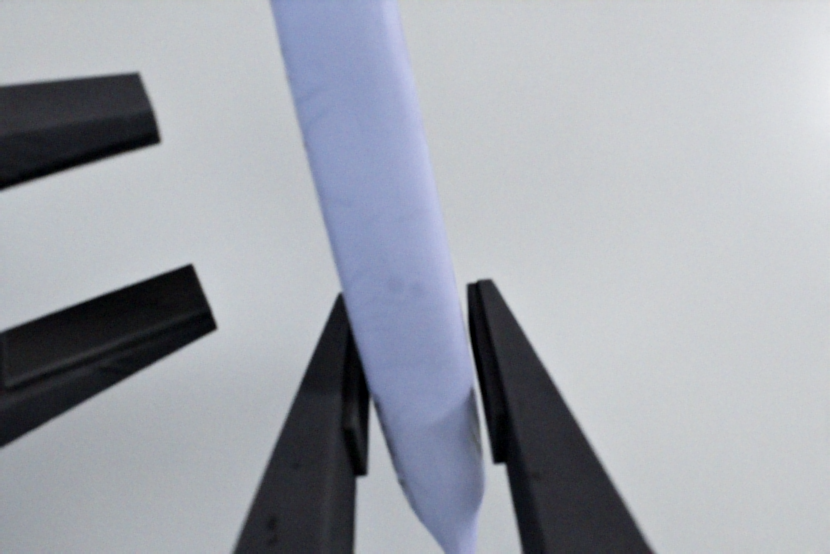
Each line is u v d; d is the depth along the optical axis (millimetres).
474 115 211
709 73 215
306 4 58
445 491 79
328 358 80
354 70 61
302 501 58
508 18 222
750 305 192
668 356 189
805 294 192
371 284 68
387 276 68
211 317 79
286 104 214
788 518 174
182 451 184
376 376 73
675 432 183
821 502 175
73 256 202
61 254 202
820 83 213
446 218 202
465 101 213
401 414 74
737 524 174
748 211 200
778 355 187
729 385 186
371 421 186
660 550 173
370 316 70
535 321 193
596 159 206
